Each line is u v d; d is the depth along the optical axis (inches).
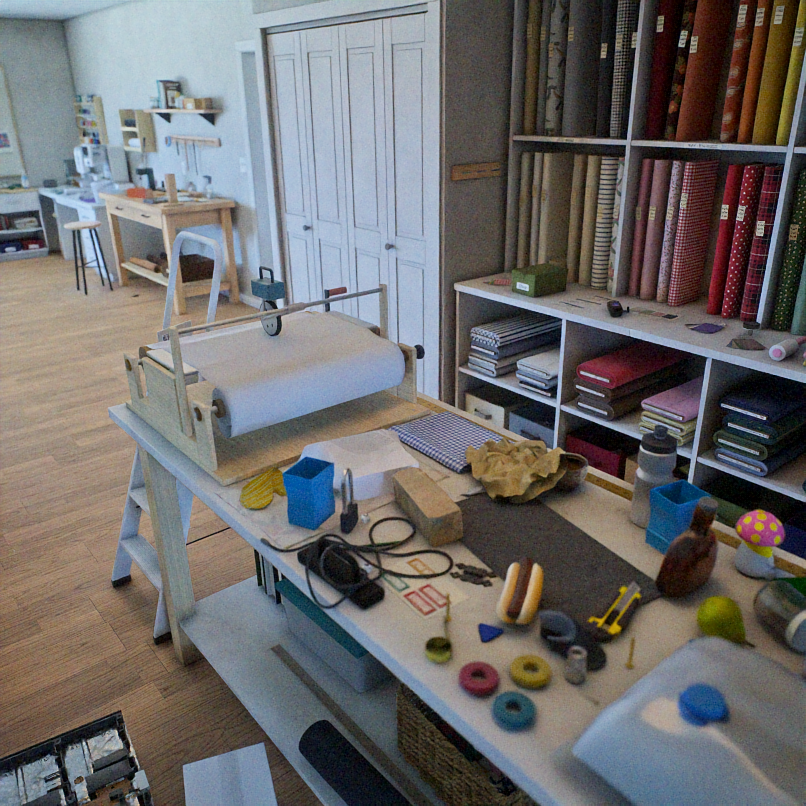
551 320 138.52
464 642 46.03
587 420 128.50
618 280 121.87
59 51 332.85
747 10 97.37
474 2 119.11
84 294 273.89
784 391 100.91
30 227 333.67
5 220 331.33
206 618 91.61
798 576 51.80
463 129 125.57
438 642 45.22
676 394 111.43
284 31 154.28
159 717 86.12
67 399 178.03
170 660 94.83
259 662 84.35
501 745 38.72
